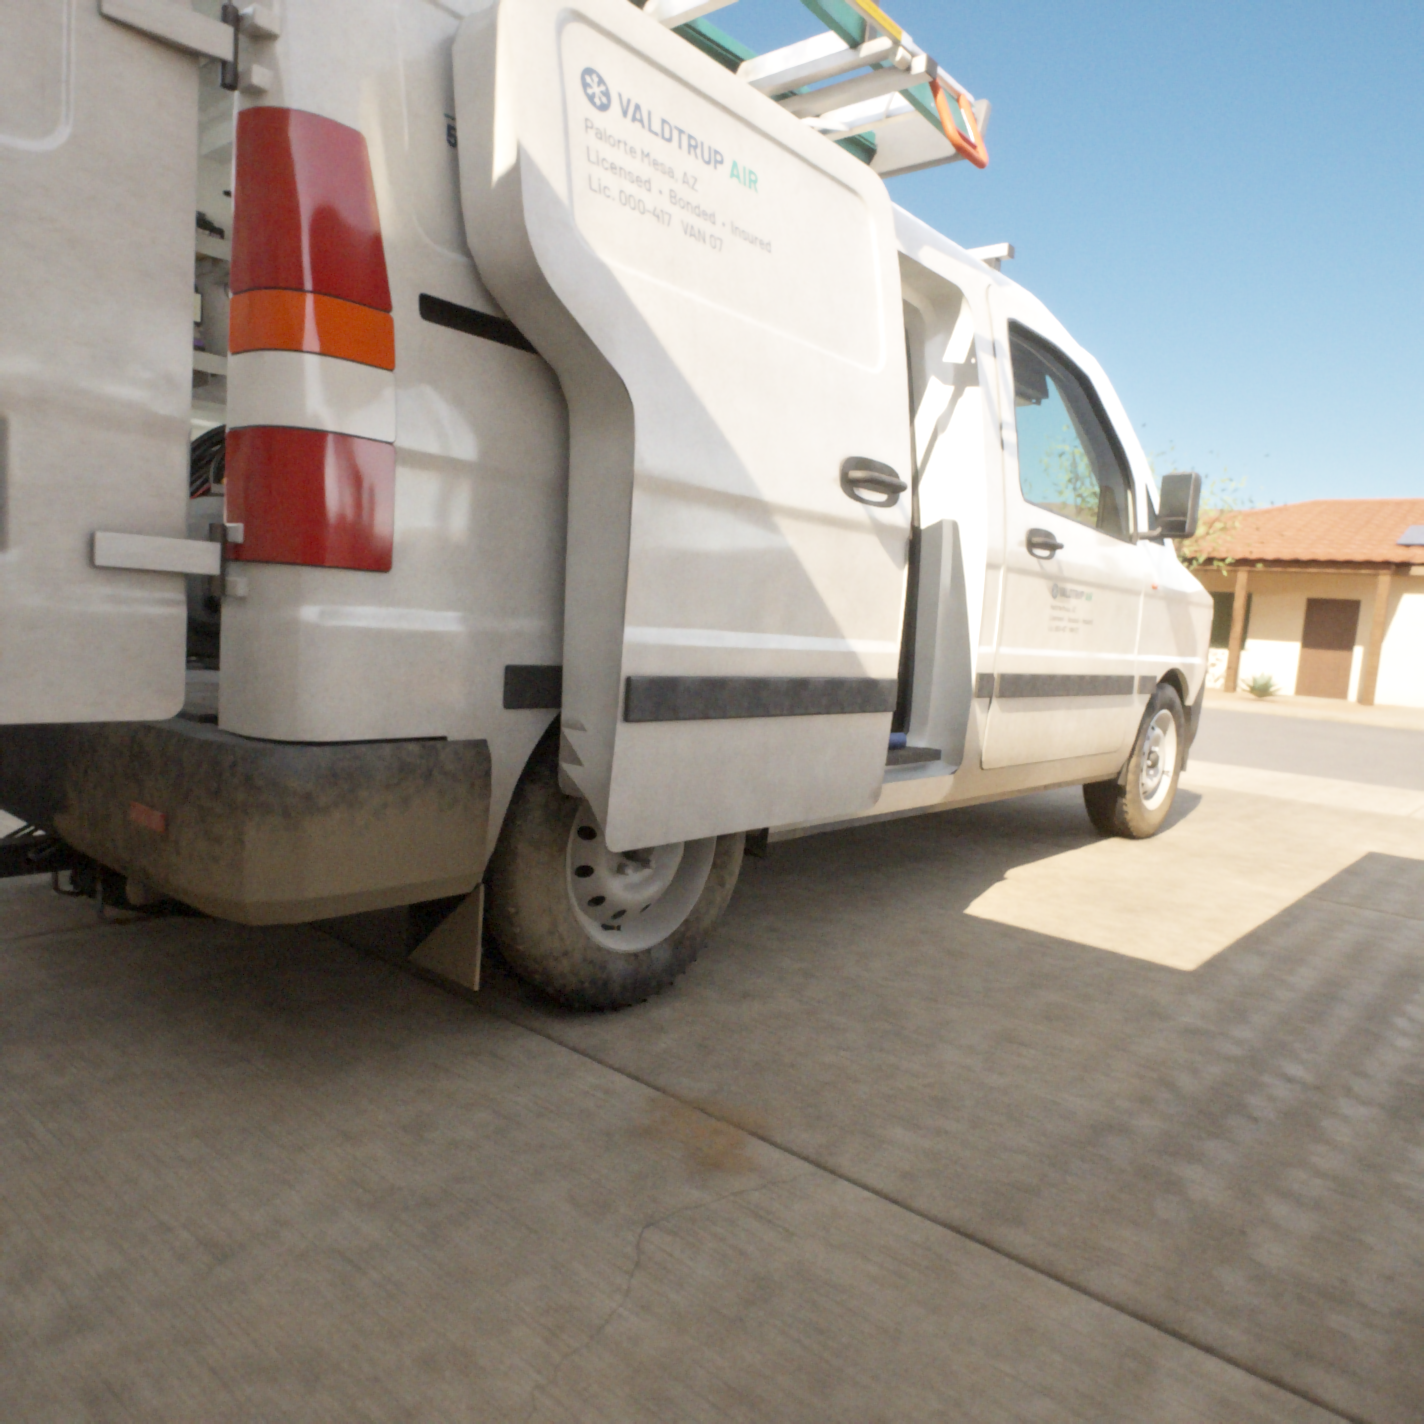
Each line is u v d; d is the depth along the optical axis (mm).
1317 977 2614
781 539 1892
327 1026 1885
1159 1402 1101
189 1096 1595
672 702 1703
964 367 2923
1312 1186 1576
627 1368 1092
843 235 2066
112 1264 1197
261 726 1463
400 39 1544
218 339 2872
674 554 1686
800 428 1908
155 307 1395
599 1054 1851
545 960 1876
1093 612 3528
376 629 1514
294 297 1410
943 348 2953
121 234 1355
